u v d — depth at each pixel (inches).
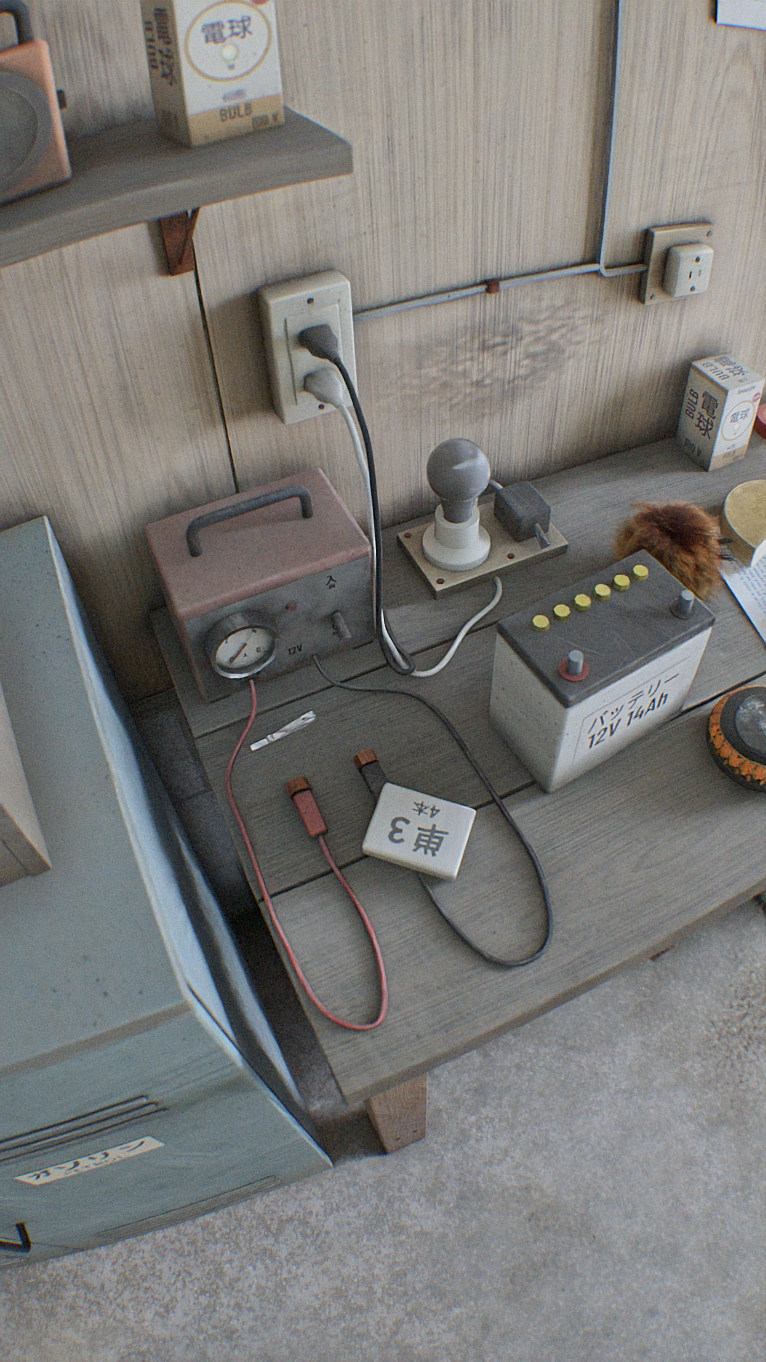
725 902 24.61
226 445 29.17
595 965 23.62
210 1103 23.81
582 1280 39.84
